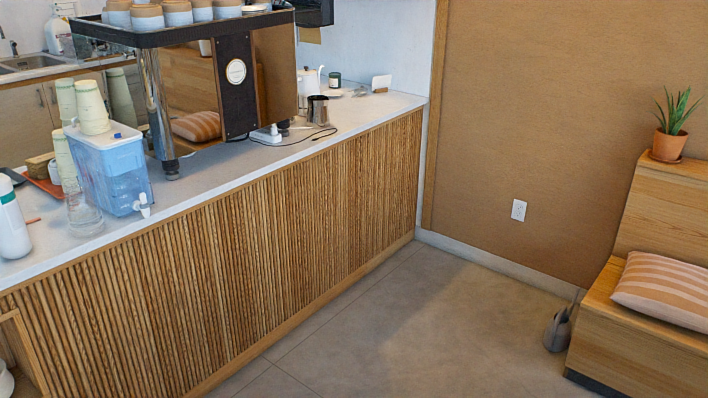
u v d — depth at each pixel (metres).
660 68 2.105
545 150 2.536
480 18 2.504
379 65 2.967
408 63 2.839
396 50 2.858
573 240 2.613
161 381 1.976
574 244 2.618
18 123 3.354
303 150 2.173
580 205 2.524
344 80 3.144
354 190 2.606
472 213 2.943
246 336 2.295
